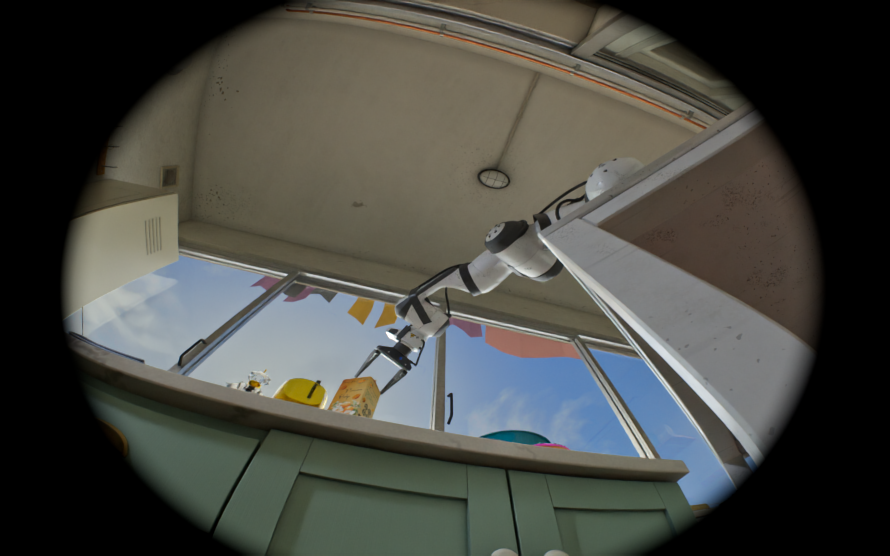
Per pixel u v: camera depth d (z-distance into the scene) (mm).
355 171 1866
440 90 1643
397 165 1847
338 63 1570
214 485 293
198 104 1627
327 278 1818
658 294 104
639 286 113
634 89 1389
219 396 378
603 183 483
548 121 1712
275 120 1717
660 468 449
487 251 902
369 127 1743
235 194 1932
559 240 188
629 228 178
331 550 273
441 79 1614
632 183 189
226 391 388
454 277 925
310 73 1593
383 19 1311
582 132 1735
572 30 1051
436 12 1086
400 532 311
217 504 274
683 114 1378
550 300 2287
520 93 1642
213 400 372
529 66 1531
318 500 322
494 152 1804
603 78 1385
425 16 1073
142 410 342
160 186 1620
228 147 1787
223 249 1755
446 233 2050
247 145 1784
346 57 1555
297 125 1733
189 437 335
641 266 121
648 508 396
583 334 1991
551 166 1836
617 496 411
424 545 303
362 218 2008
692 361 77
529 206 1956
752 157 154
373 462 381
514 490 390
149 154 1447
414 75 1605
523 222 779
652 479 455
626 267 127
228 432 376
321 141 1780
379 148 1800
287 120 1718
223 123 1716
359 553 278
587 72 1375
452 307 1880
